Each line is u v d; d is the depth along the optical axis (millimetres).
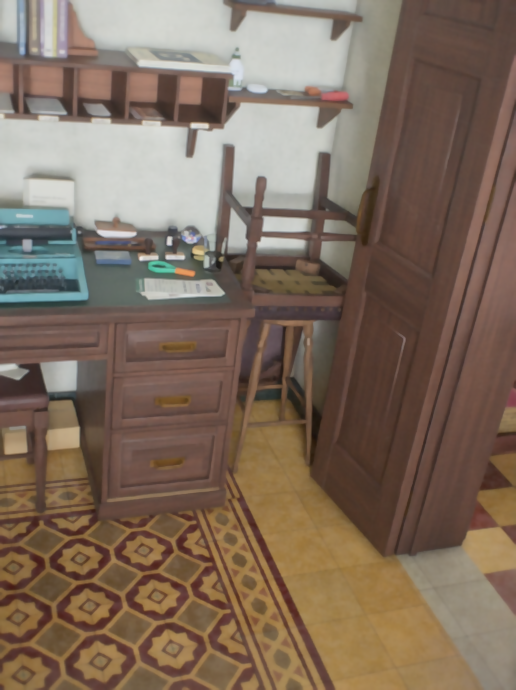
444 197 2152
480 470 2558
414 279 2293
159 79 2570
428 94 2148
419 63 2172
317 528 2702
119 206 2790
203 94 2637
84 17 2463
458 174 2087
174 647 2192
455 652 2301
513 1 1859
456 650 2308
